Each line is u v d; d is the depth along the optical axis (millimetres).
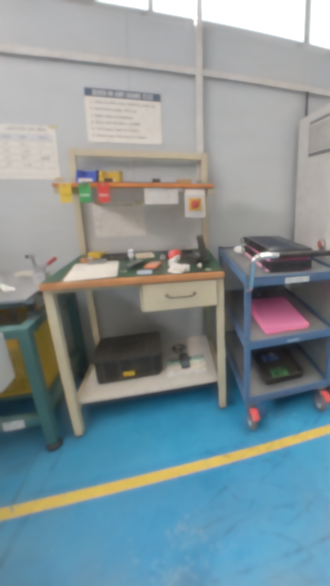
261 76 1698
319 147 1568
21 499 976
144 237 1668
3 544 835
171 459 1187
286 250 1280
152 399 1556
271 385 1435
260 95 1726
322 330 1369
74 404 1222
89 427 1332
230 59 1613
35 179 1439
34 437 1250
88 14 1332
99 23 1357
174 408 1496
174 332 1931
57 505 966
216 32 1550
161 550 853
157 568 805
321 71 1814
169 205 1671
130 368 1423
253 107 1731
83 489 1031
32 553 819
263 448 1262
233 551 859
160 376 1484
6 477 1053
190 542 879
